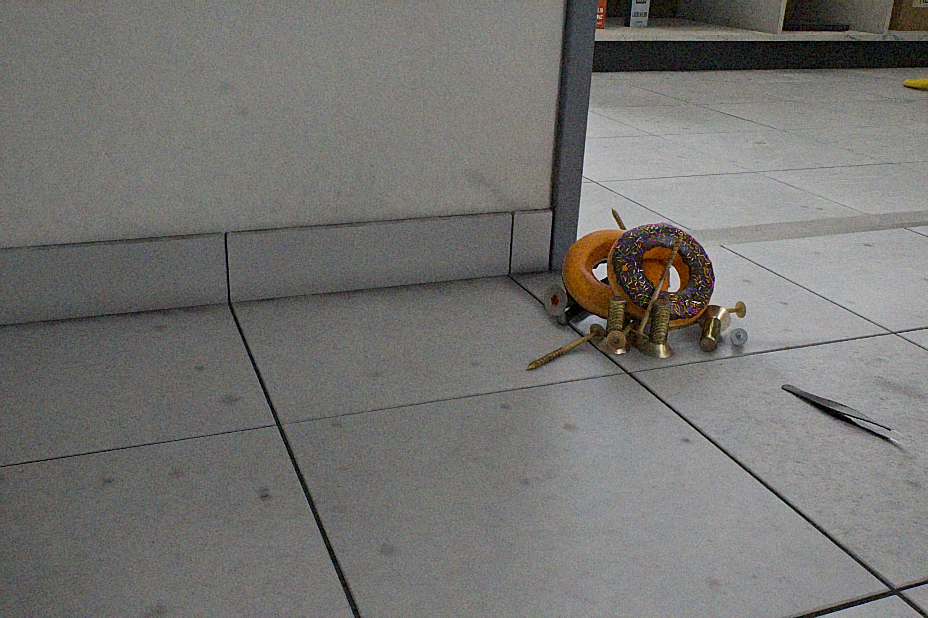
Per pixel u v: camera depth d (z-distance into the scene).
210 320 0.854
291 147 0.872
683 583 0.529
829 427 0.710
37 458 0.625
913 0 3.021
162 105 0.815
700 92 2.311
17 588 0.503
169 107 0.818
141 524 0.561
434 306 0.908
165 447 0.644
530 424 0.695
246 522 0.567
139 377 0.741
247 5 0.810
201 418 0.684
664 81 2.472
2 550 0.533
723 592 0.523
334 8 0.839
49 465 0.617
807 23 2.885
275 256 0.895
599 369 0.790
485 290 0.955
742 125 1.906
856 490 0.628
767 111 2.082
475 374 0.771
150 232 0.852
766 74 2.696
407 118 0.903
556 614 0.501
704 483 0.629
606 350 0.822
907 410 0.742
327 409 0.704
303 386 0.738
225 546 0.544
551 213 0.993
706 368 0.801
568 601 0.511
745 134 1.814
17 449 0.634
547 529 0.572
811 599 0.521
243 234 0.876
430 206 0.948
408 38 0.874
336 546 0.548
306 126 0.869
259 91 0.842
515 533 0.567
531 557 0.546
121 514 0.569
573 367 0.791
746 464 0.655
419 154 0.922
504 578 0.527
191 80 0.816
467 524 0.574
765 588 0.528
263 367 0.767
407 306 0.905
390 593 0.511
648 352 0.820
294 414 0.695
